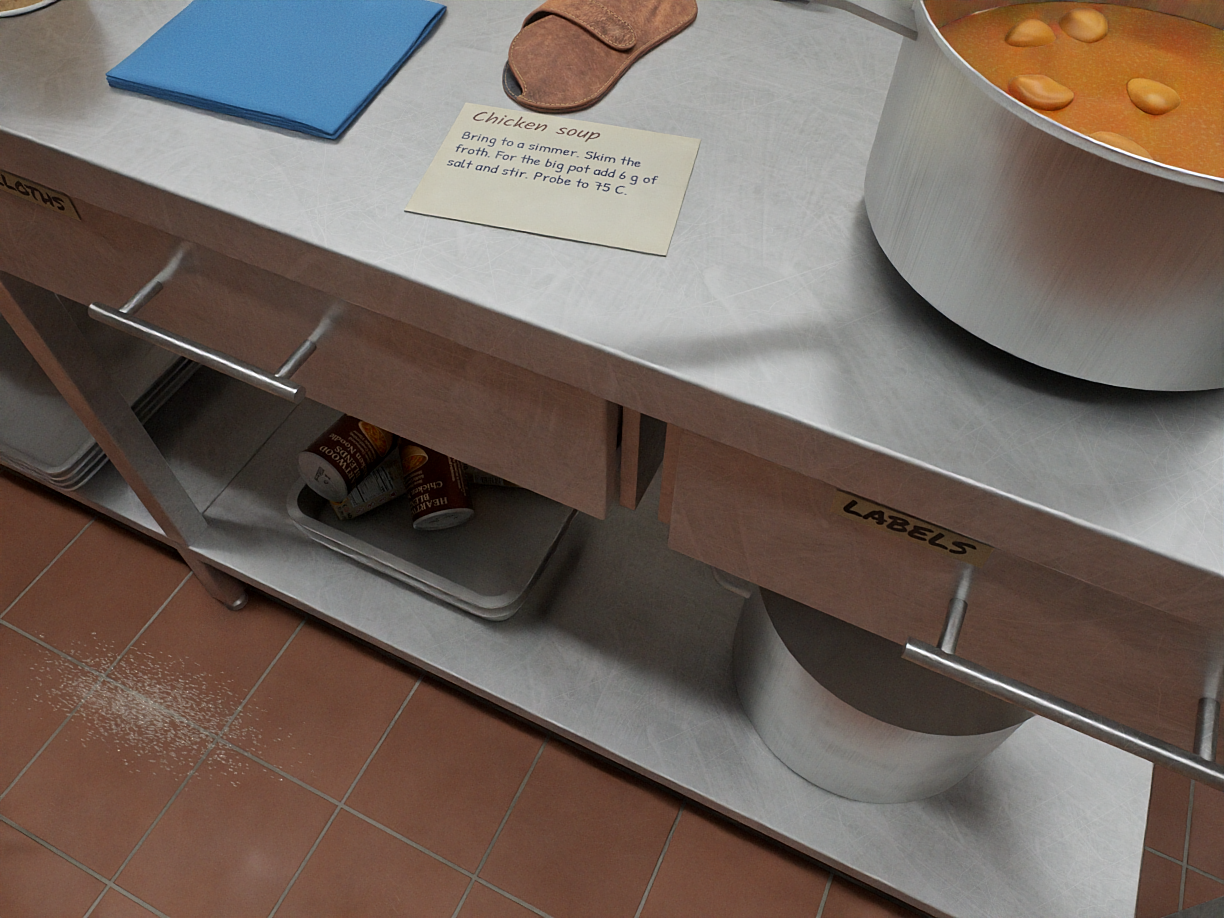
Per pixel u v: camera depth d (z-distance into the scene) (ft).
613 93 1.891
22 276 2.375
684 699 3.509
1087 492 1.325
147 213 1.785
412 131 1.806
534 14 1.974
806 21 2.066
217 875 3.726
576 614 3.712
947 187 1.312
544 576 3.811
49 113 1.824
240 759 4.000
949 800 3.303
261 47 1.939
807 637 2.808
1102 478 1.340
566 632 3.665
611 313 1.522
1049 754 3.406
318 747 4.036
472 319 1.572
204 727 4.081
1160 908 3.704
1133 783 3.348
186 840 3.803
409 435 2.083
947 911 3.090
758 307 1.535
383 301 1.652
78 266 2.186
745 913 3.672
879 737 2.796
